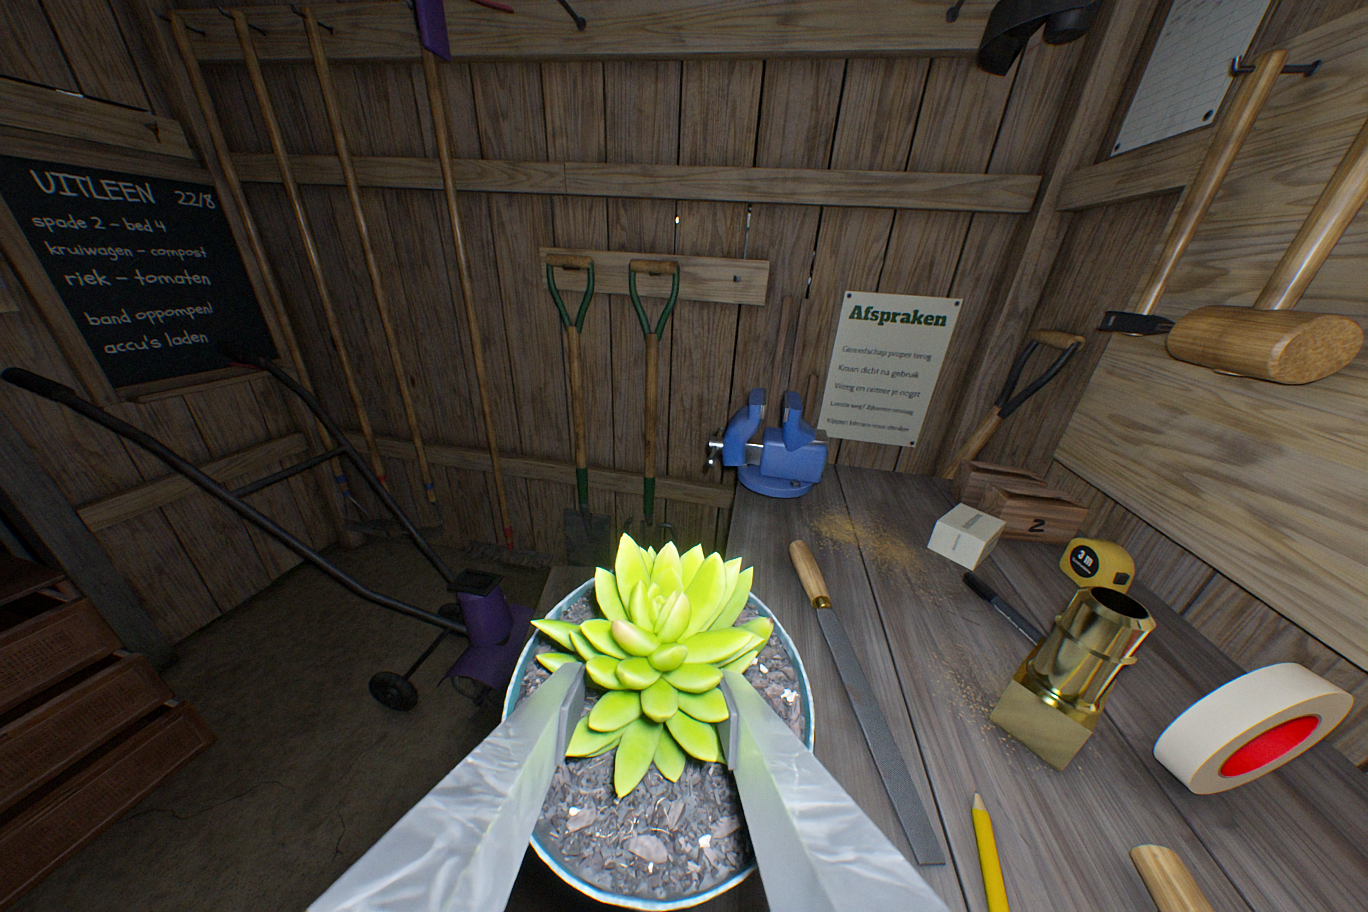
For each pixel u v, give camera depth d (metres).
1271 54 0.450
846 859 0.062
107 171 1.041
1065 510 0.626
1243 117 0.472
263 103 1.071
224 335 1.308
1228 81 0.602
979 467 0.737
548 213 1.155
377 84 1.102
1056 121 0.877
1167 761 0.329
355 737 1.142
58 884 0.856
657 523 1.423
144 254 1.120
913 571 0.575
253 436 1.469
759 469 0.696
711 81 0.964
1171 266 0.538
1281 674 0.298
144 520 1.228
